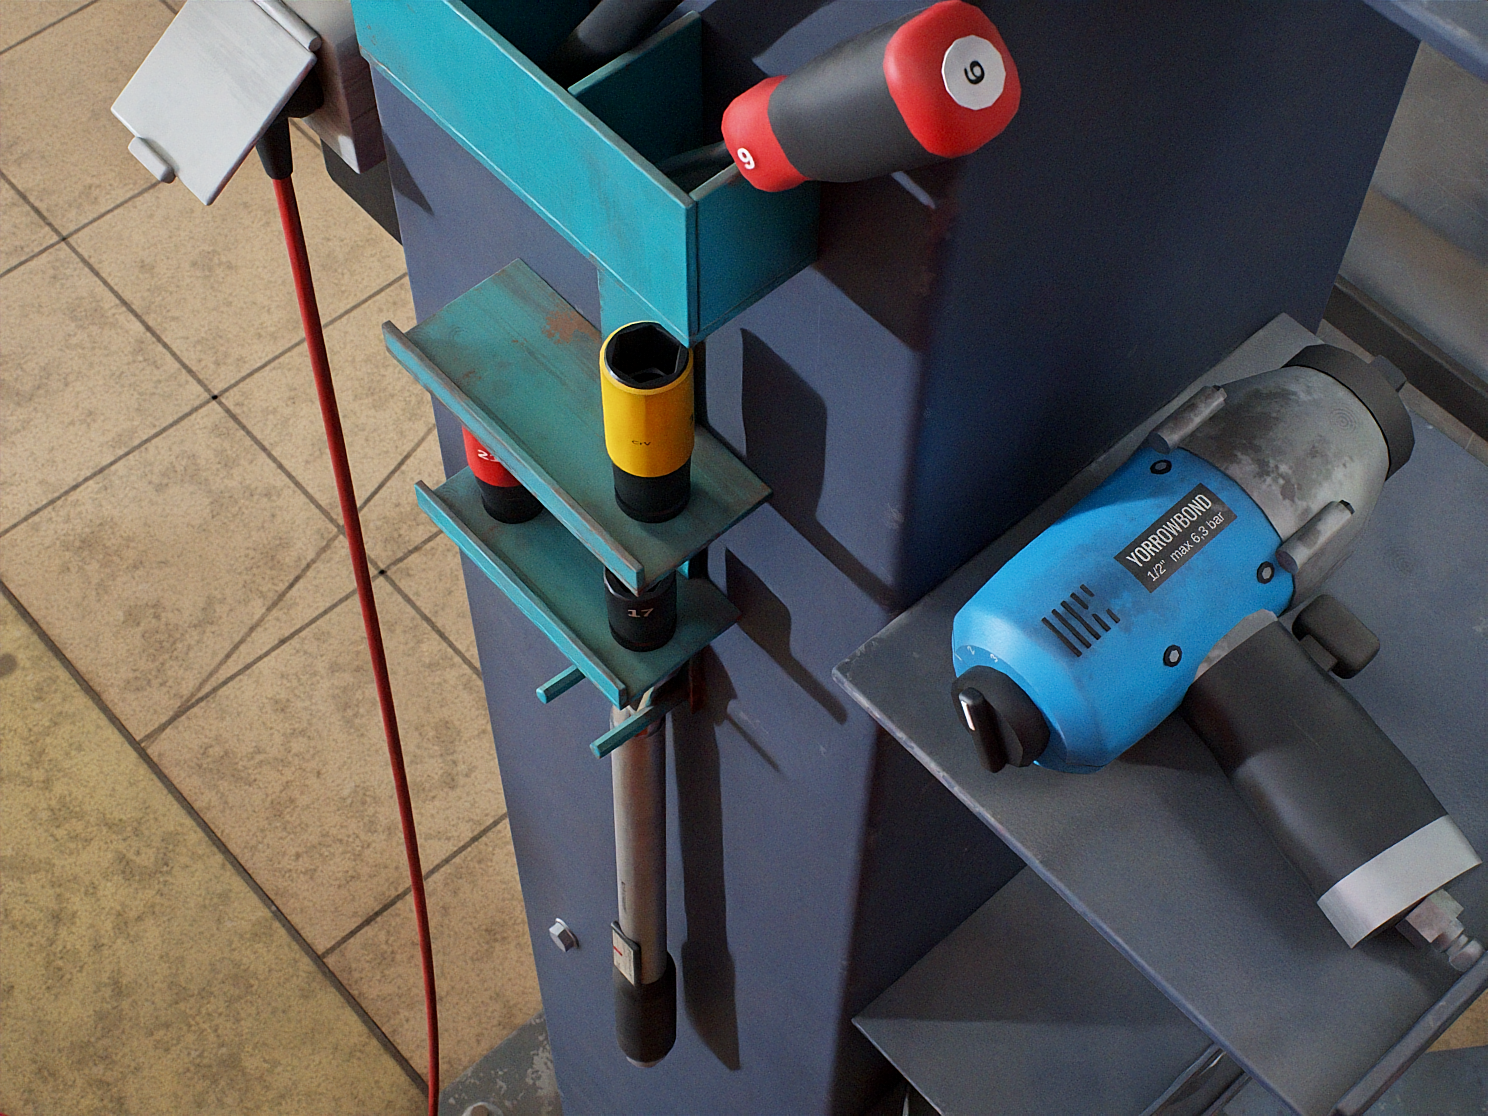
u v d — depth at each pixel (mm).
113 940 2072
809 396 704
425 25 639
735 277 620
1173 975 682
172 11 2732
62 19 2724
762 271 629
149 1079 2000
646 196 592
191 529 2320
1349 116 741
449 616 2264
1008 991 1079
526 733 1211
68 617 2261
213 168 857
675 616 843
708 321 626
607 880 1260
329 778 2164
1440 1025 651
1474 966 661
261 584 2284
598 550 750
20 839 2128
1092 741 677
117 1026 2027
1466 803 714
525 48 657
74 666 2230
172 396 2413
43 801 2150
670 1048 1272
